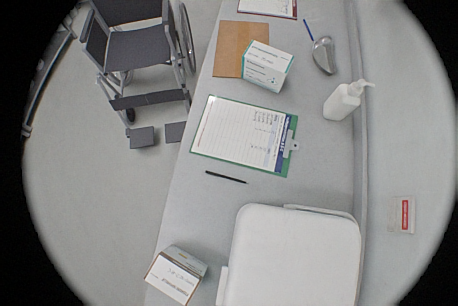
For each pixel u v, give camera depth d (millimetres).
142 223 1378
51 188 1411
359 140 611
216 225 558
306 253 300
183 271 416
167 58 1193
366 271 498
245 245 301
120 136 1559
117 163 1495
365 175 563
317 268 293
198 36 1875
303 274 290
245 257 296
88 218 1366
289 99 682
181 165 604
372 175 571
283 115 659
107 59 1182
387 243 449
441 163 335
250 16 791
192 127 640
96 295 1207
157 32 1274
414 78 439
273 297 280
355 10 802
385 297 393
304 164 618
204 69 705
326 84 706
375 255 481
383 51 583
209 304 497
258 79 658
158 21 1928
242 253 297
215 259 532
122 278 1261
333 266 294
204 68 707
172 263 419
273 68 579
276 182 599
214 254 536
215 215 566
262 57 589
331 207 583
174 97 1319
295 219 314
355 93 522
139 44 1255
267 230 308
